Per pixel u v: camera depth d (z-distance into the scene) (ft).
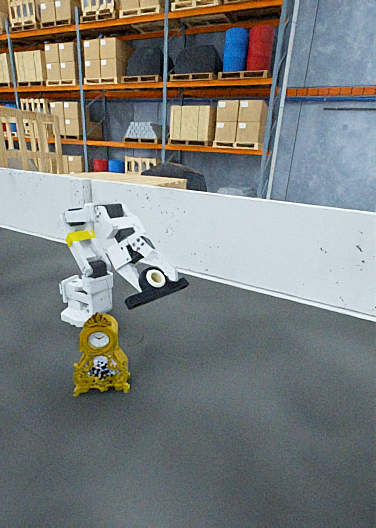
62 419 1.293
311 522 0.980
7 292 2.361
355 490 1.085
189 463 1.143
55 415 1.310
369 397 1.526
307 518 0.991
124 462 1.131
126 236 1.550
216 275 2.878
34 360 1.635
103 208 1.549
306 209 2.330
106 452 1.164
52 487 1.033
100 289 1.884
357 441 1.279
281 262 2.546
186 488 1.056
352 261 2.287
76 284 2.023
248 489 1.066
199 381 1.560
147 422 1.304
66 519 0.947
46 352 1.705
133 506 0.993
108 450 1.172
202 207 2.735
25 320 2.001
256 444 1.236
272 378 1.615
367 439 1.291
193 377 1.585
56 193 3.564
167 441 1.224
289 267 2.526
